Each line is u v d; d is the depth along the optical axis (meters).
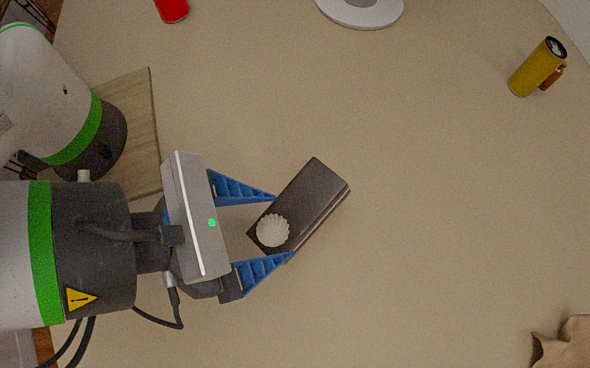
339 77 0.501
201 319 0.385
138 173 0.437
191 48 0.529
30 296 0.131
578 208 0.421
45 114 0.292
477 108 0.482
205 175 0.213
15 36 0.228
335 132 0.468
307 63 0.511
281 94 0.491
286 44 0.526
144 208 0.434
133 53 0.532
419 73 0.504
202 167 0.214
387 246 0.413
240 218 0.428
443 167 0.448
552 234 0.409
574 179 0.439
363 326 0.380
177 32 0.545
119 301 0.178
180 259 0.190
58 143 0.335
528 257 0.400
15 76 0.237
